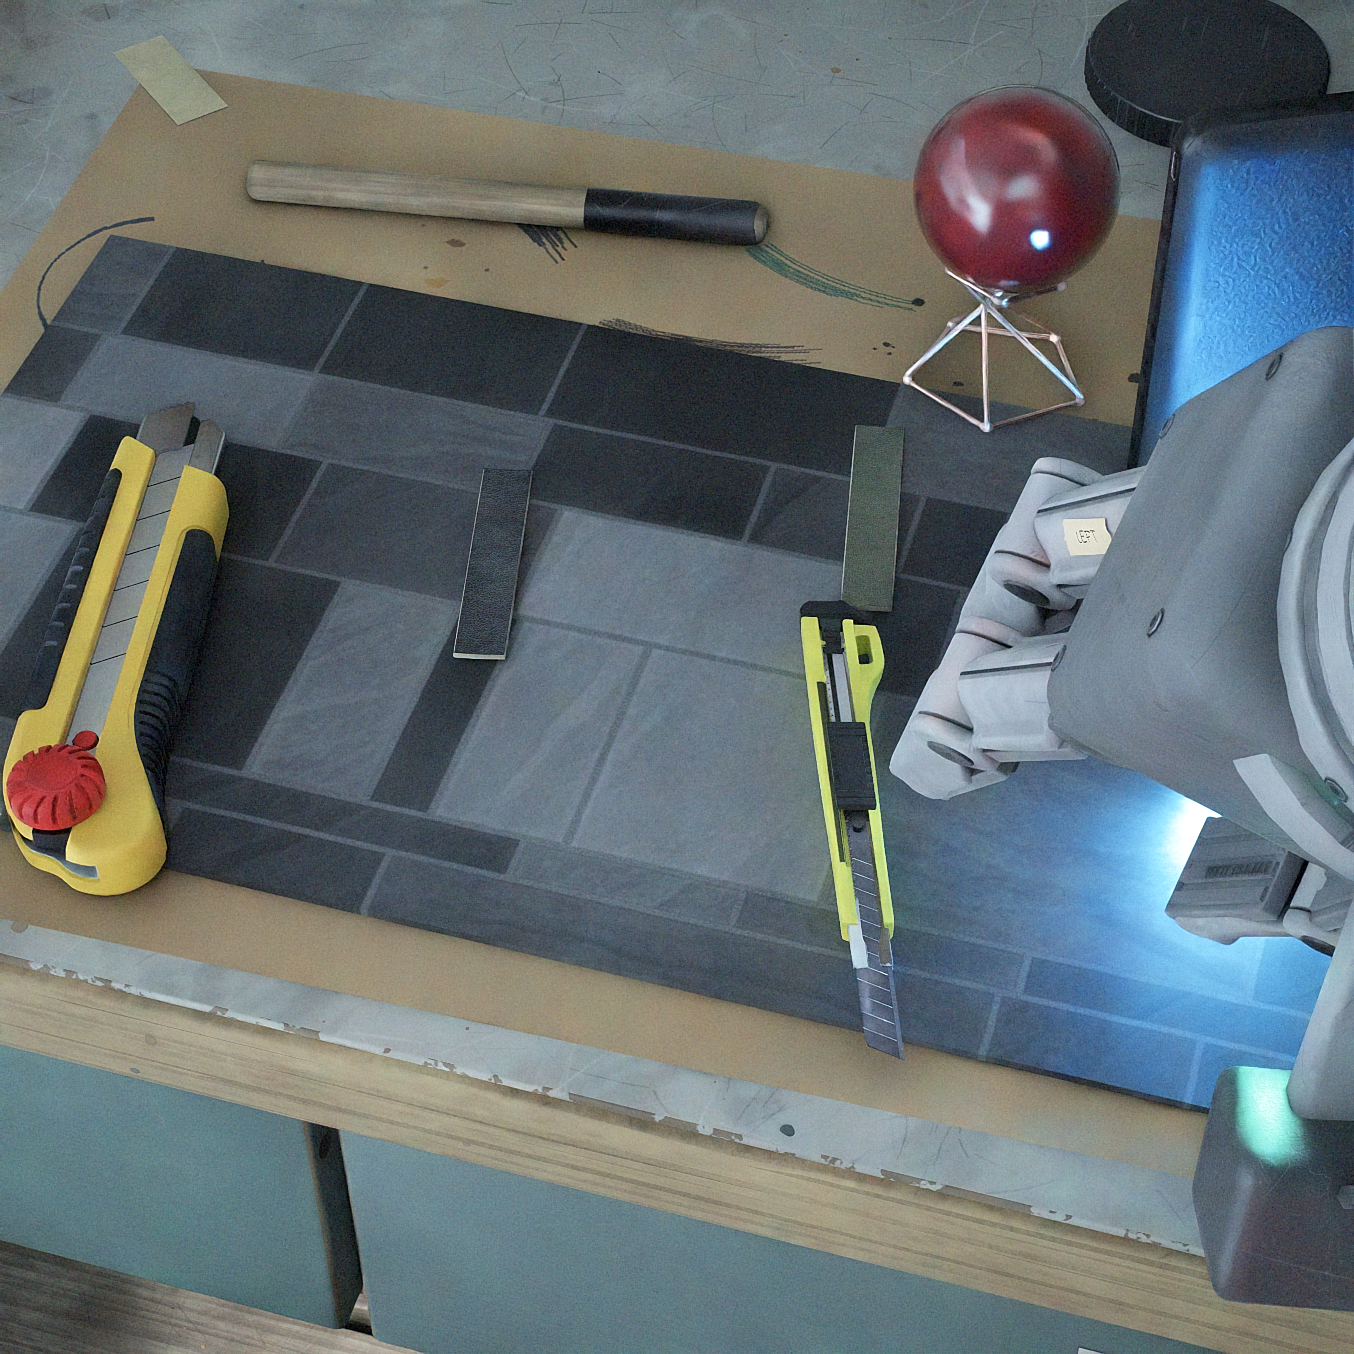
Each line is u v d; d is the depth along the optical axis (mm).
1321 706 364
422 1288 822
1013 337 907
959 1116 710
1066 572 471
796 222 947
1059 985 733
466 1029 730
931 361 900
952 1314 750
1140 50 990
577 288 925
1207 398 409
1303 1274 385
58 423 880
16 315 919
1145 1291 696
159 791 759
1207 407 407
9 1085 808
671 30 1021
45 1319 1425
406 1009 734
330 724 796
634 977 739
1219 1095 394
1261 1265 384
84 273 928
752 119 986
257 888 759
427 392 888
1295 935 490
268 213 953
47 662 788
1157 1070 716
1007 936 744
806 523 848
